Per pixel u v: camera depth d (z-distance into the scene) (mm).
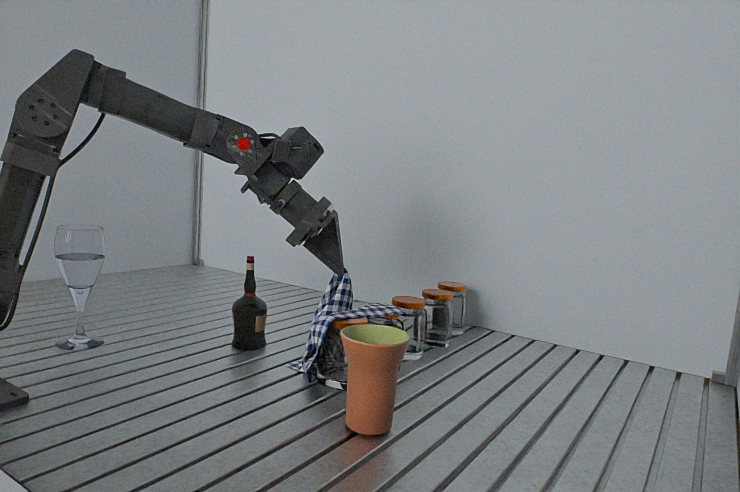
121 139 1471
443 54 1221
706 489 595
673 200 991
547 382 925
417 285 1301
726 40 928
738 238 939
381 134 1326
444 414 744
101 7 1374
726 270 953
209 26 1634
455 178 1227
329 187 1426
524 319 1162
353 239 1395
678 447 694
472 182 1205
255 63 1540
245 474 560
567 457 672
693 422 777
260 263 1585
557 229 1111
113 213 1481
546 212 1120
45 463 549
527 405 797
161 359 869
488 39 1162
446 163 1237
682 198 983
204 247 1716
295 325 1130
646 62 999
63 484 516
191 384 780
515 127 1143
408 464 608
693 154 968
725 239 950
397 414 733
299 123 1466
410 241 1303
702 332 980
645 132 1008
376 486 557
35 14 1248
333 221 859
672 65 976
